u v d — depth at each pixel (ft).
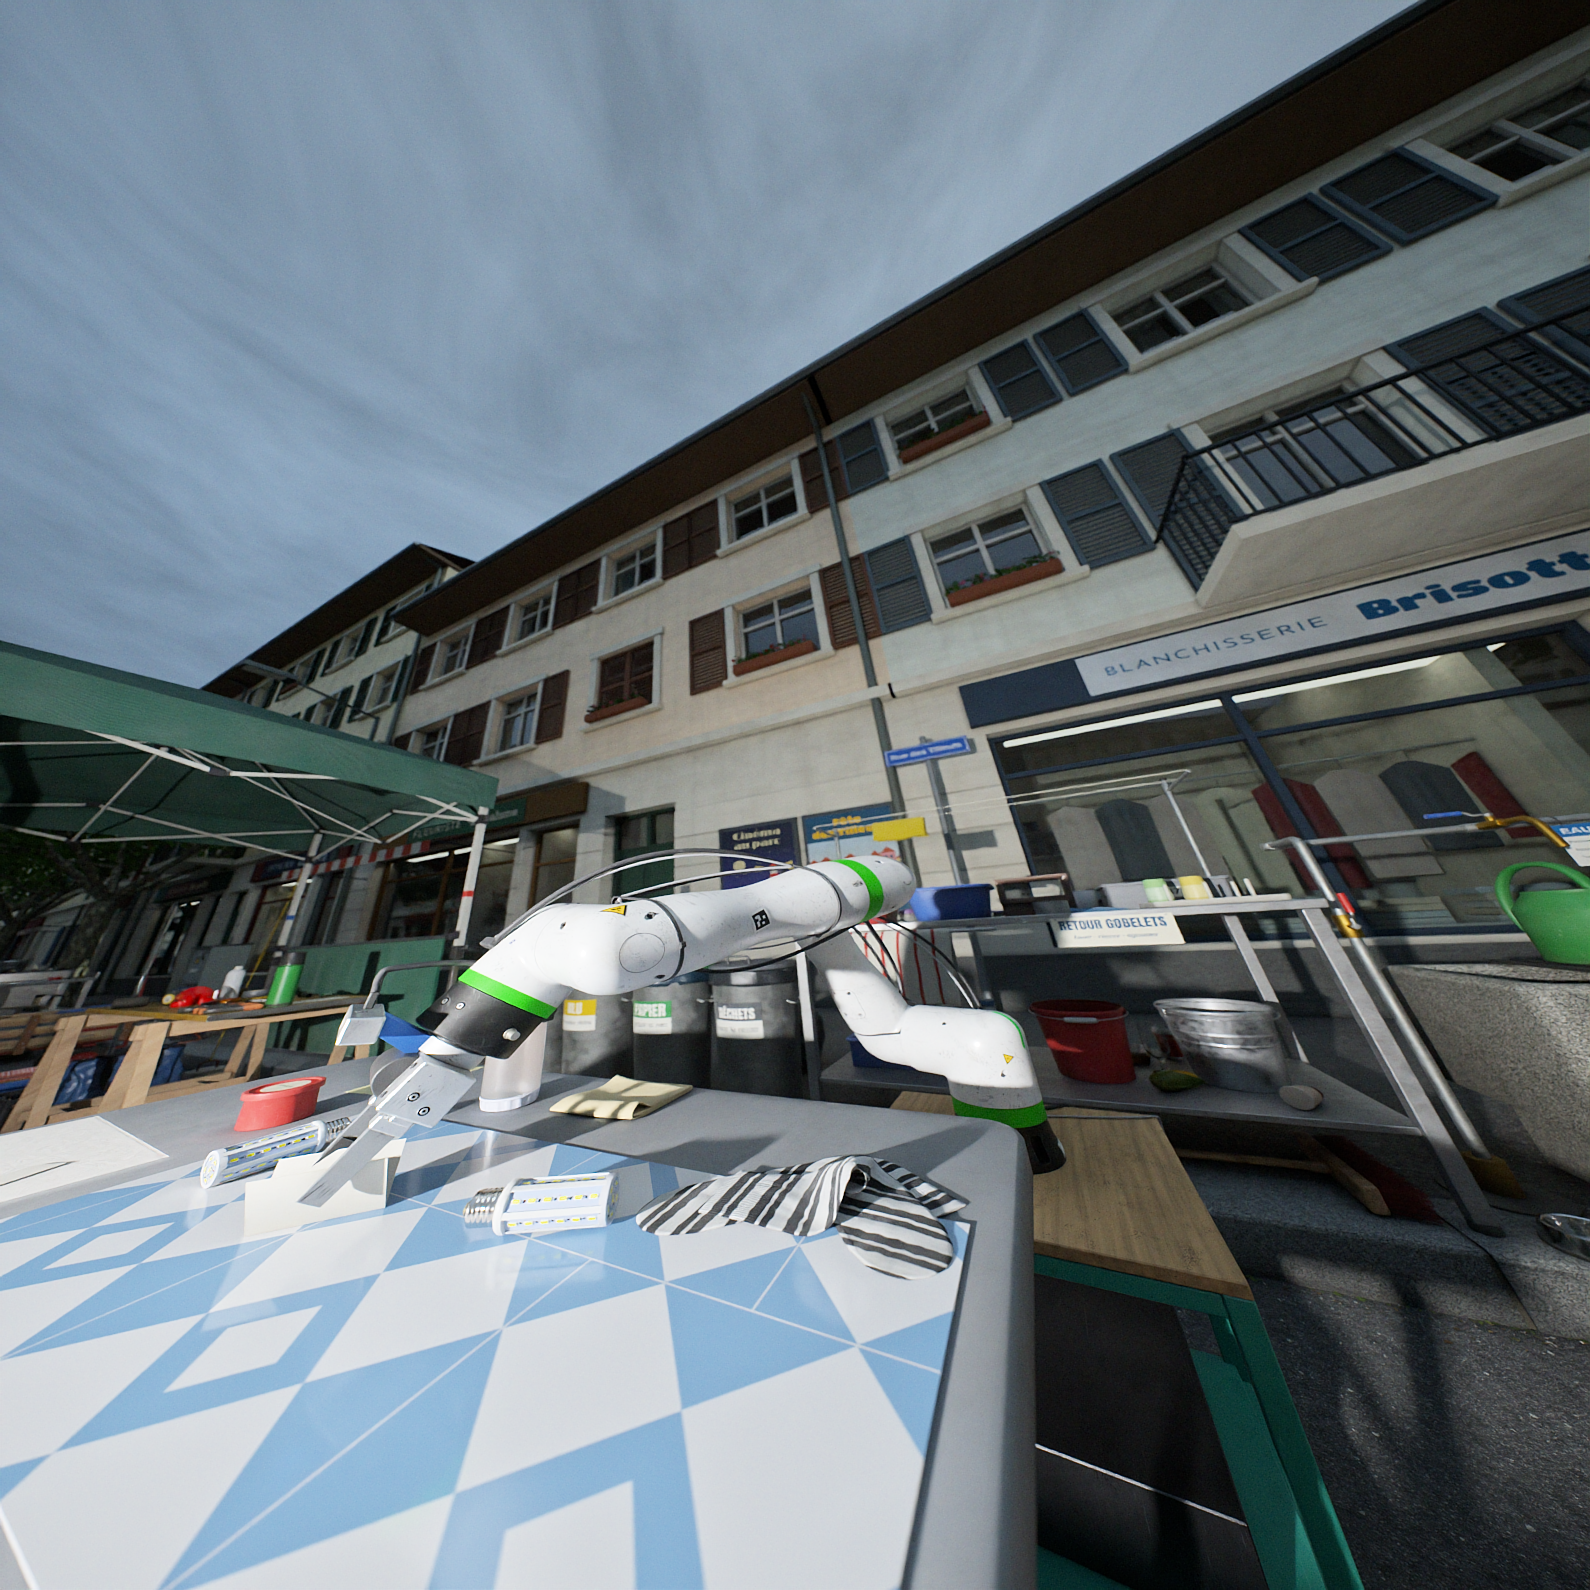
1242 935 5.443
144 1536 0.554
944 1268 0.905
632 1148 1.520
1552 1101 3.269
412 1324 0.846
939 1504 0.546
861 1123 1.614
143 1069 5.233
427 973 7.436
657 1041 6.273
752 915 1.663
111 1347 0.833
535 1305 0.874
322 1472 0.612
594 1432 0.642
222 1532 0.553
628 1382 0.712
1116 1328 2.152
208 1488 0.600
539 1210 1.081
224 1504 0.582
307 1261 1.038
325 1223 1.182
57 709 4.641
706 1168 1.363
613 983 1.282
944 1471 0.578
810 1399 0.671
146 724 5.113
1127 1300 2.303
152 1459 0.640
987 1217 1.067
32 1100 6.687
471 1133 1.704
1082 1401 1.838
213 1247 1.108
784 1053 5.755
